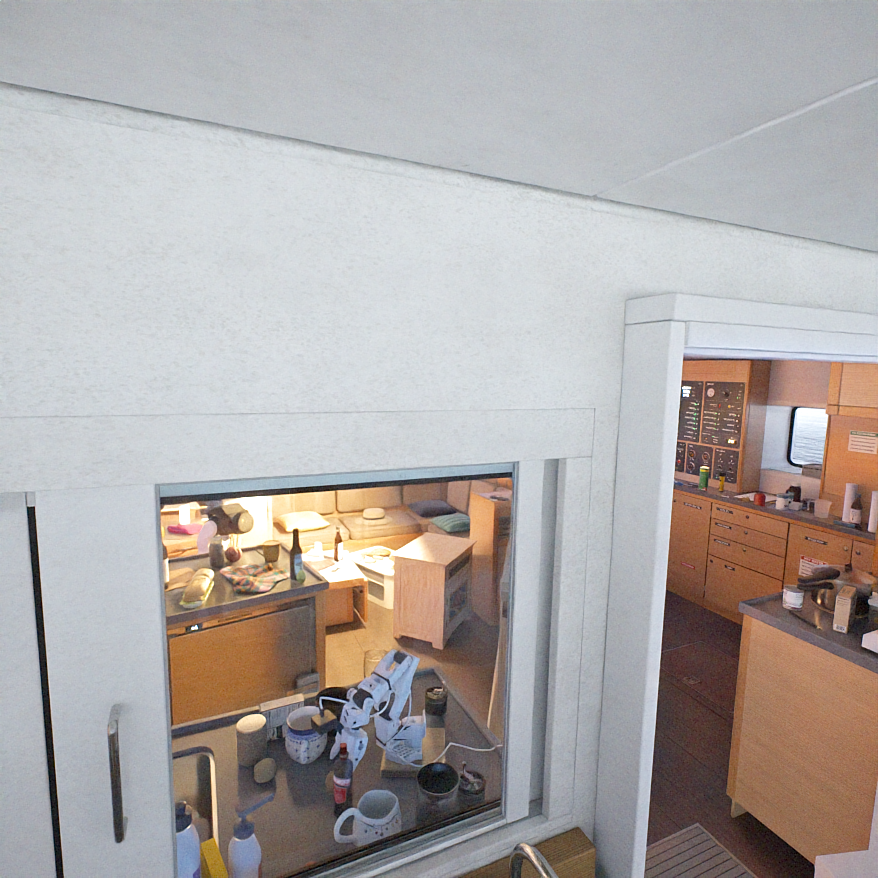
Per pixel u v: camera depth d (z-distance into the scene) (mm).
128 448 633
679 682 3239
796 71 477
